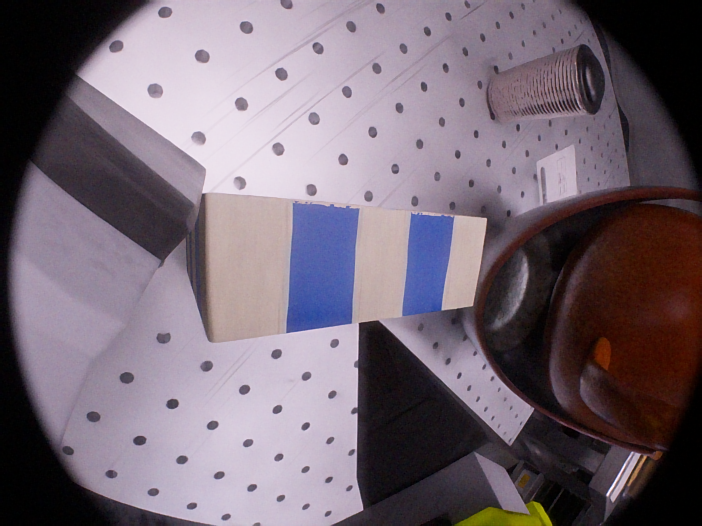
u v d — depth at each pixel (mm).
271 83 136
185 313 138
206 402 151
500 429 336
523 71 186
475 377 280
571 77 160
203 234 61
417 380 79
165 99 115
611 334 129
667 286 115
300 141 150
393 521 61
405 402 77
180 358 140
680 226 125
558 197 296
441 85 189
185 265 134
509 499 58
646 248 127
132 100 109
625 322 125
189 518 158
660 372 114
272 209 64
